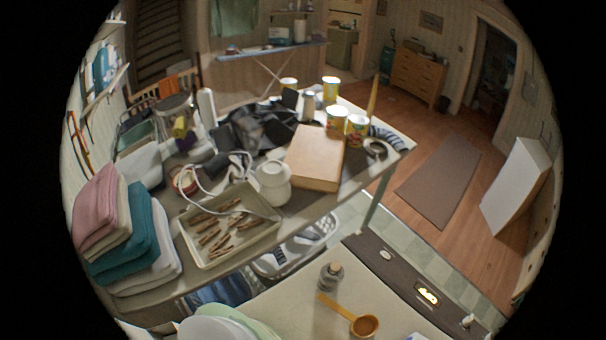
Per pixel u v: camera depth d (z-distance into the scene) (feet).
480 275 3.628
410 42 9.352
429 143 7.752
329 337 0.902
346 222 5.111
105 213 0.711
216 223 1.703
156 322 1.398
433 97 9.489
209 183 2.036
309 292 1.126
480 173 6.627
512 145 7.151
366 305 1.058
